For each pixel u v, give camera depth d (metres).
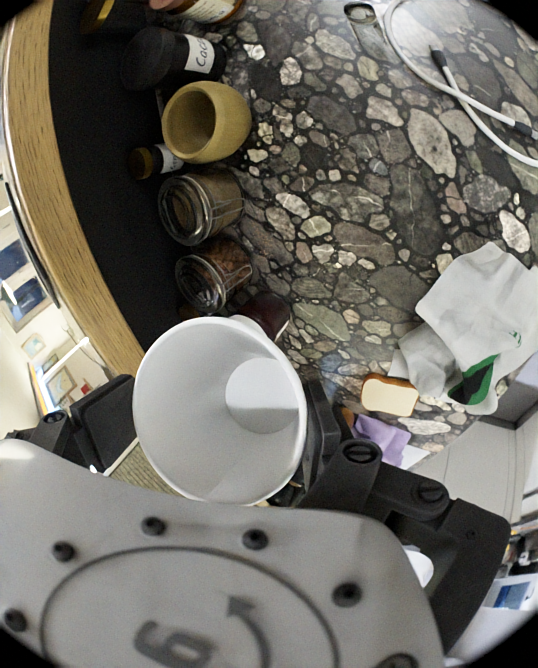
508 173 0.097
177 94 0.159
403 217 0.208
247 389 0.164
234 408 0.164
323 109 0.170
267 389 0.160
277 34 0.109
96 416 0.068
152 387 0.102
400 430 0.429
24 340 2.721
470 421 0.300
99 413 0.070
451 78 0.066
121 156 0.244
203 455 0.109
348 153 0.195
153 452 0.089
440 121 0.113
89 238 0.256
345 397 0.467
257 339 0.081
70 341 3.564
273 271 0.366
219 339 0.112
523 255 0.132
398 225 0.218
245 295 0.438
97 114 0.174
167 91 0.217
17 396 1.600
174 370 0.113
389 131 0.153
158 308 0.408
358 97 0.142
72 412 0.061
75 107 0.139
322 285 0.332
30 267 2.639
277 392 0.158
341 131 0.180
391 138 0.158
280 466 0.084
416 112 0.122
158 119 0.259
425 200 0.181
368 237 0.249
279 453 0.105
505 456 0.777
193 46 0.112
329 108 0.166
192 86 0.146
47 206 0.106
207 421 0.137
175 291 0.434
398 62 0.087
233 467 0.105
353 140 0.181
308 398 0.078
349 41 0.091
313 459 0.058
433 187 0.166
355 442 0.054
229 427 0.150
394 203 0.204
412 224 0.207
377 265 0.264
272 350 0.079
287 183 0.258
